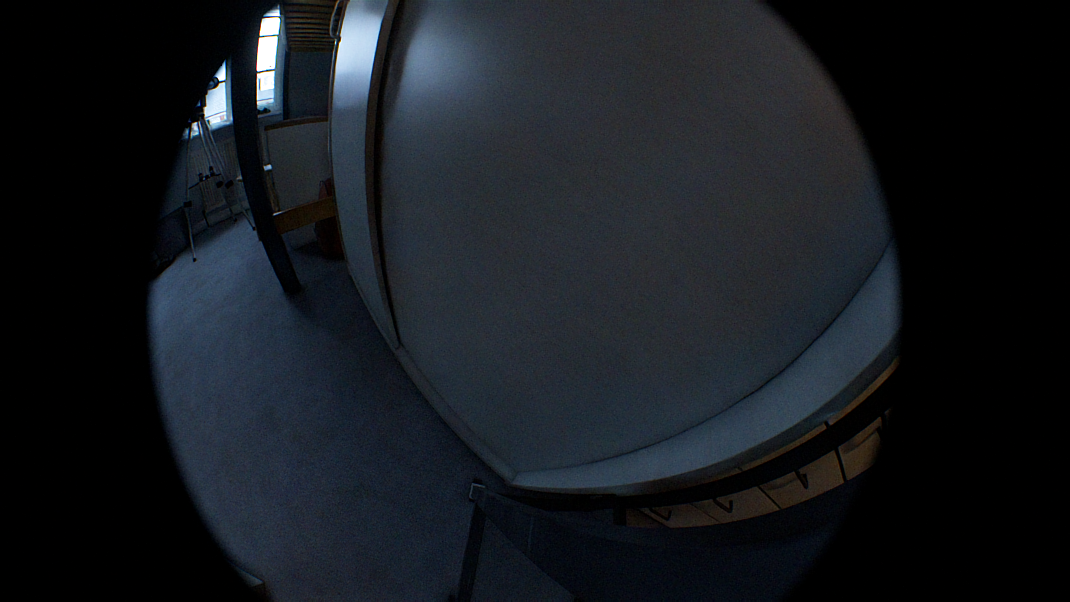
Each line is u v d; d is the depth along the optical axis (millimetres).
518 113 97
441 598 183
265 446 200
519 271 157
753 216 50
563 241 124
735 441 68
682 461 100
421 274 269
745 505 175
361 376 525
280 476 186
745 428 66
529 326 177
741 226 57
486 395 307
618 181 88
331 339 544
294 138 367
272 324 421
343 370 504
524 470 406
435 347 360
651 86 52
